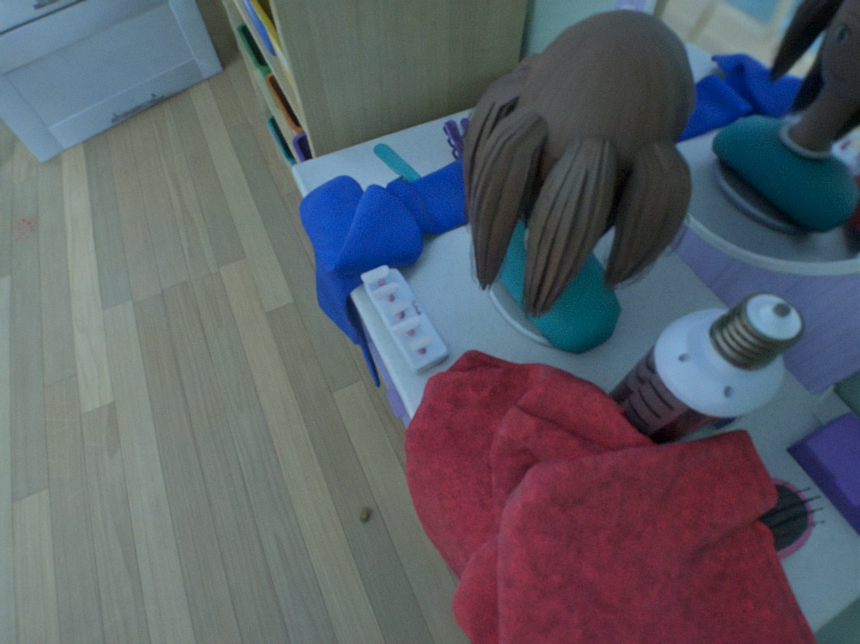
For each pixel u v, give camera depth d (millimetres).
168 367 1122
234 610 855
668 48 239
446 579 880
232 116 1637
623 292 474
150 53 1569
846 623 525
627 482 305
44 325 1190
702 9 364
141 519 940
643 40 235
